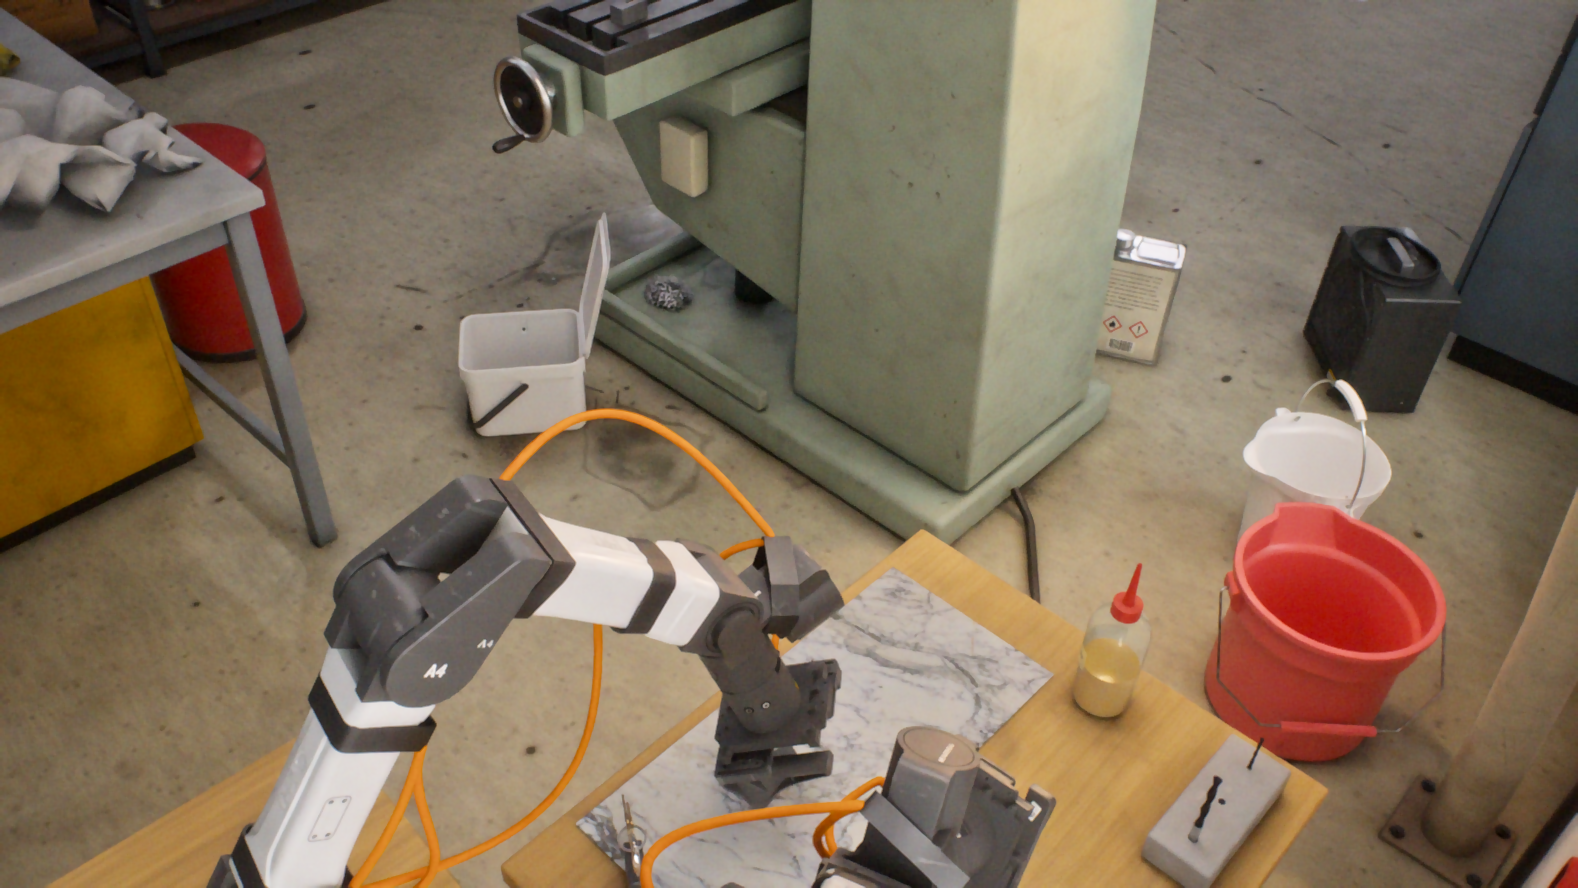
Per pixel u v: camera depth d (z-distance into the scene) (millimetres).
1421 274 2785
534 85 2143
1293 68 4247
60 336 2309
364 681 791
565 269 3230
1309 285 3283
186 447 2612
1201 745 1230
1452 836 2027
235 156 2706
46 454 2397
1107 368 2995
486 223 3379
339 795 841
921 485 2526
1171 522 2615
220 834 1083
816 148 2331
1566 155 2668
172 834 1081
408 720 828
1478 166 3782
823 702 1094
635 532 2544
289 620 2347
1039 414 2581
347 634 823
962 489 2493
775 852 1128
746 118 2499
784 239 2589
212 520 2531
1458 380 3003
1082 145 2216
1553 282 2801
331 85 3936
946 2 1984
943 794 822
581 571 854
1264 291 3256
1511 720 1854
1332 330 2983
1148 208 3546
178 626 2329
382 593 802
